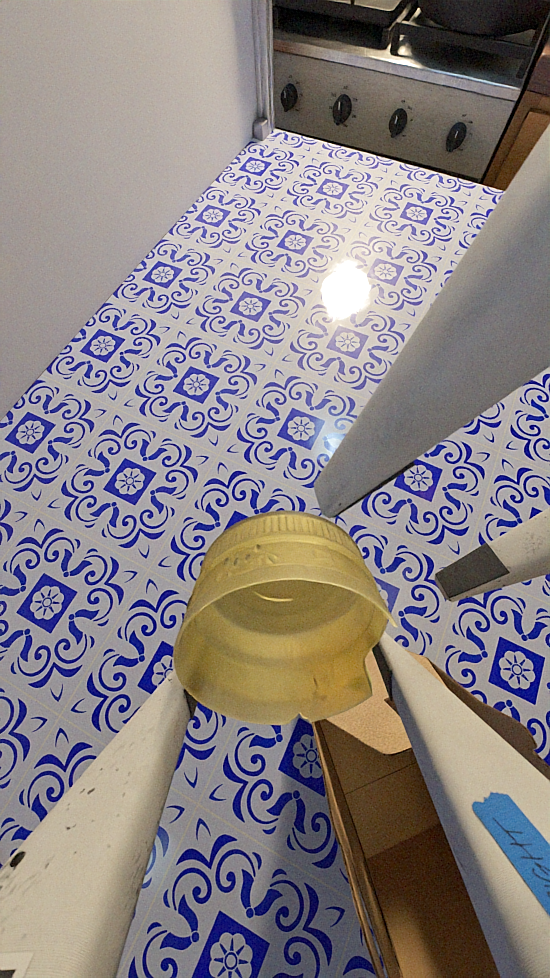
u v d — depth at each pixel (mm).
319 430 491
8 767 355
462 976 208
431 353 70
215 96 603
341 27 728
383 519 446
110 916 76
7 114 362
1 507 454
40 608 410
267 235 634
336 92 753
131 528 443
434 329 71
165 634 400
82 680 383
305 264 607
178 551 433
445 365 67
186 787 349
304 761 356
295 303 575
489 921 72
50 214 444
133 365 533
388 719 185
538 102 671
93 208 492
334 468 96
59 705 375
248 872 326
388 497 456
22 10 337
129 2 419
